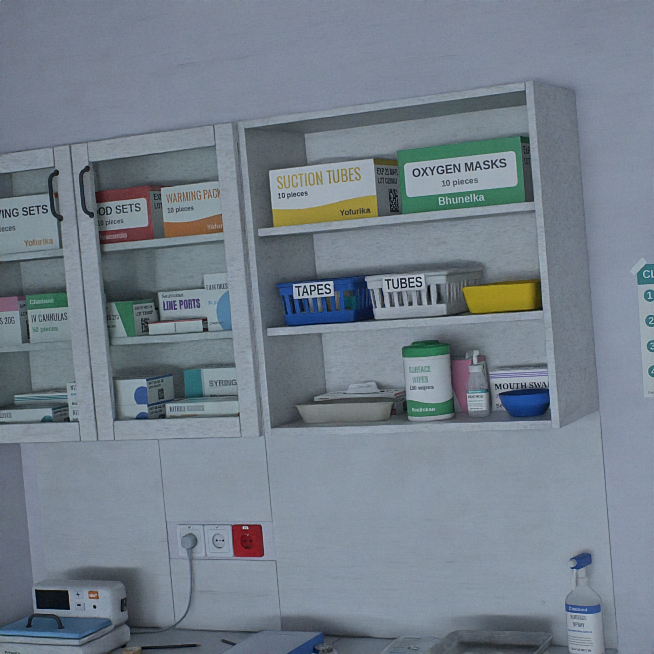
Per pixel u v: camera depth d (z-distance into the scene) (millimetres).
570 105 3159
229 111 3593
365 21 3412
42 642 3505
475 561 3391
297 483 3584
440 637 3446
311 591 3591
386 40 3392
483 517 3373
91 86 3768
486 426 3027
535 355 3281
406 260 3402
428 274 3089
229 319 3332
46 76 3829
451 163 3058
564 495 3282
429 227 3370
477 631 3221
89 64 3766
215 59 3599
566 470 3275
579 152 3203
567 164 3112
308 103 3495
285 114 3525
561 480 3282
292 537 3603
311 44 3479
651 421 3186
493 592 3377
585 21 3180
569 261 3084
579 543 3275
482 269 3281
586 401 3140
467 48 3306
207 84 3615
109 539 3850
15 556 3919
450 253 3352
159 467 3761
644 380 3184
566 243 3072
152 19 3670
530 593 3336
